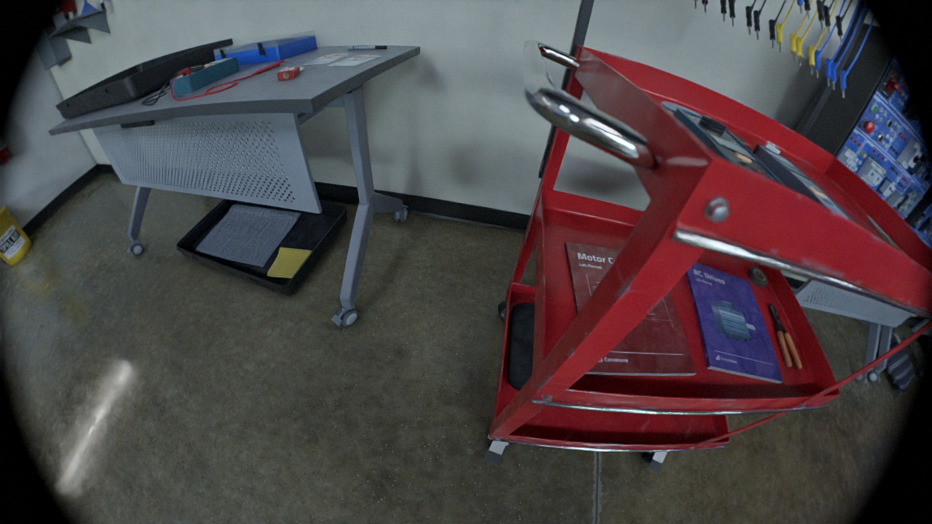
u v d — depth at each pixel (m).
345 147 1.180
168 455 0.542
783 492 0.532
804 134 0.378
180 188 0.798
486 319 1.016
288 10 0.766
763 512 0.505
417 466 0.673
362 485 0.621
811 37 0.457
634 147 0.154
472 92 0.938
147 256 1.037
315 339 0.899
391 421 0.751
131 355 0.712
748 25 0.275
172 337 0.803
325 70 0.539
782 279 0.520
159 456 0.530
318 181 1.342
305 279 1.062
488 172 1.164
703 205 0.125
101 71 0.896
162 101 0.467
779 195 0.110
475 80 0.905
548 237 0.602
